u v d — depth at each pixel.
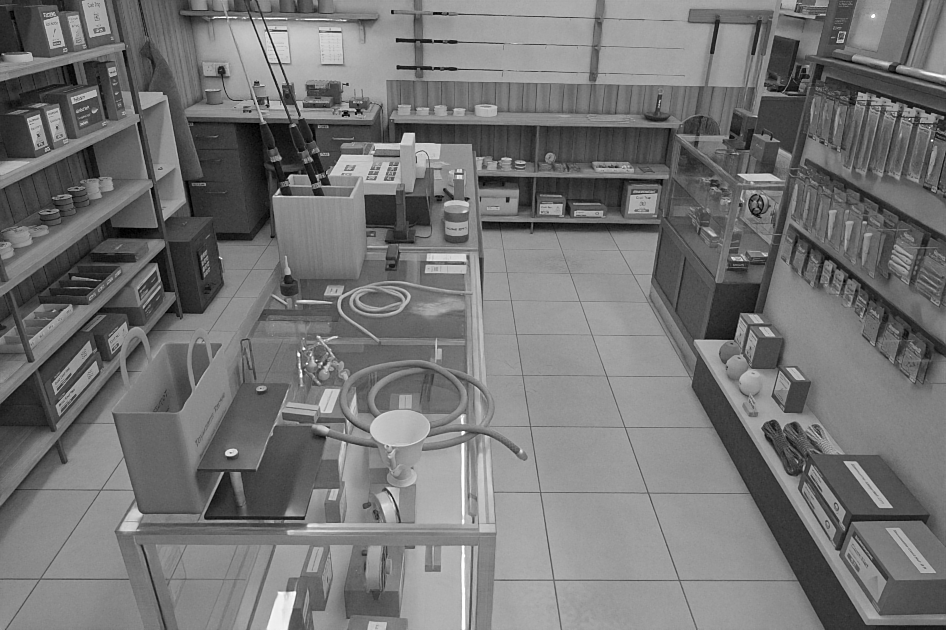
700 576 2.156
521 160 4.863
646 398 3.043
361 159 2.497
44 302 2.750
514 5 4.453
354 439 1.247
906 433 2.014
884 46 4.926
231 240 4.645
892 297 2.085
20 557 2.166
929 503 1.913
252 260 4.344
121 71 3.552
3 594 2.040
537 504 2.429
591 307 3.846
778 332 2.781
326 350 1.474
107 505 2.379
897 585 1.690
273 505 1.101
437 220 2.366
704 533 2.321
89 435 2.724
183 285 3.597
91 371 2.782
